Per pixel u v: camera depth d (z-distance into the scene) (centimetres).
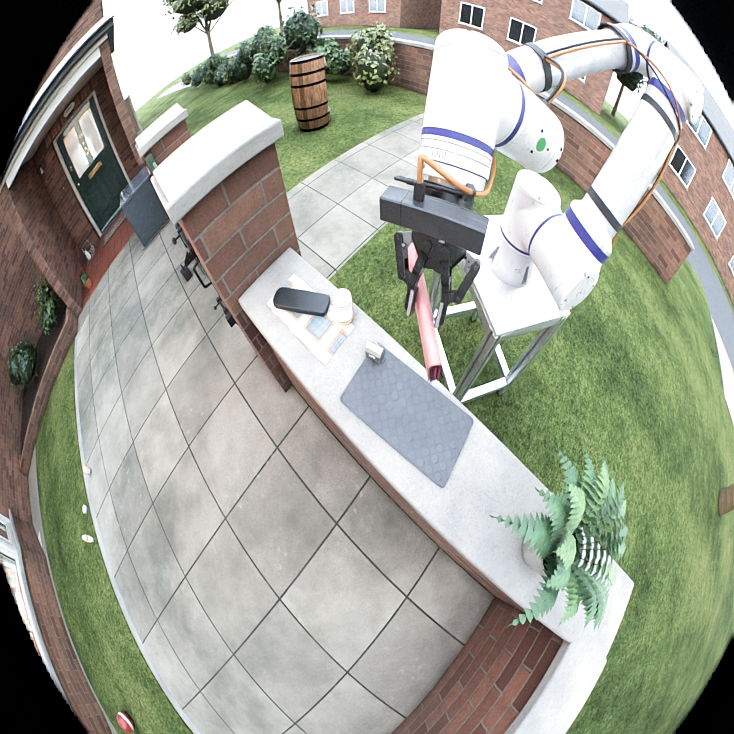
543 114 22.9
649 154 23.4
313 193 200.9
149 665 62.9
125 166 208.9
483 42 16.6
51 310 119.6
